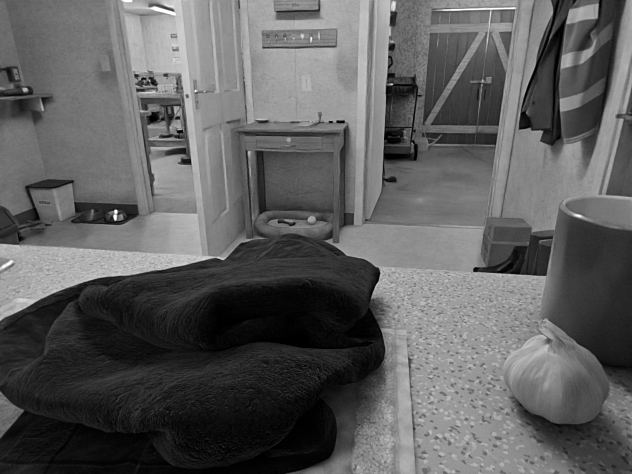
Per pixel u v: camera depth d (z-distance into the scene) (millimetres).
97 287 282
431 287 379
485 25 6418
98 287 283
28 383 218
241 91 3024
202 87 2377
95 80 3240
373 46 2960
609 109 1673
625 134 1552
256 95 3088
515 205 2806
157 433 201
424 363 279
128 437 213
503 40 6467
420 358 284
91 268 422
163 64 11446
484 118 6903
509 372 235
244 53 2986
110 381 213
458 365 276
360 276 300
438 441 219
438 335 309
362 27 2808
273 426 184
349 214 3294
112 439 212
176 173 5162
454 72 6733
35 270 419
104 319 261
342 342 255
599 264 255
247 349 223
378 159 3733
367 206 3379
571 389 208
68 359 230
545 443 217
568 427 227
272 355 212
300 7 2757
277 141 2764
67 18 3106
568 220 270
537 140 2456
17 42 3231
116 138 3383
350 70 2926
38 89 3340
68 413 203
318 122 3027
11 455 203
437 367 275
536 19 2571
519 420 232
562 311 282
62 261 439
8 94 2962
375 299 359
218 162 2657
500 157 2961
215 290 227
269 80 3036
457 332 312
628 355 265
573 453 211
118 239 3056
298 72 2985
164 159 6061
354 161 3146
